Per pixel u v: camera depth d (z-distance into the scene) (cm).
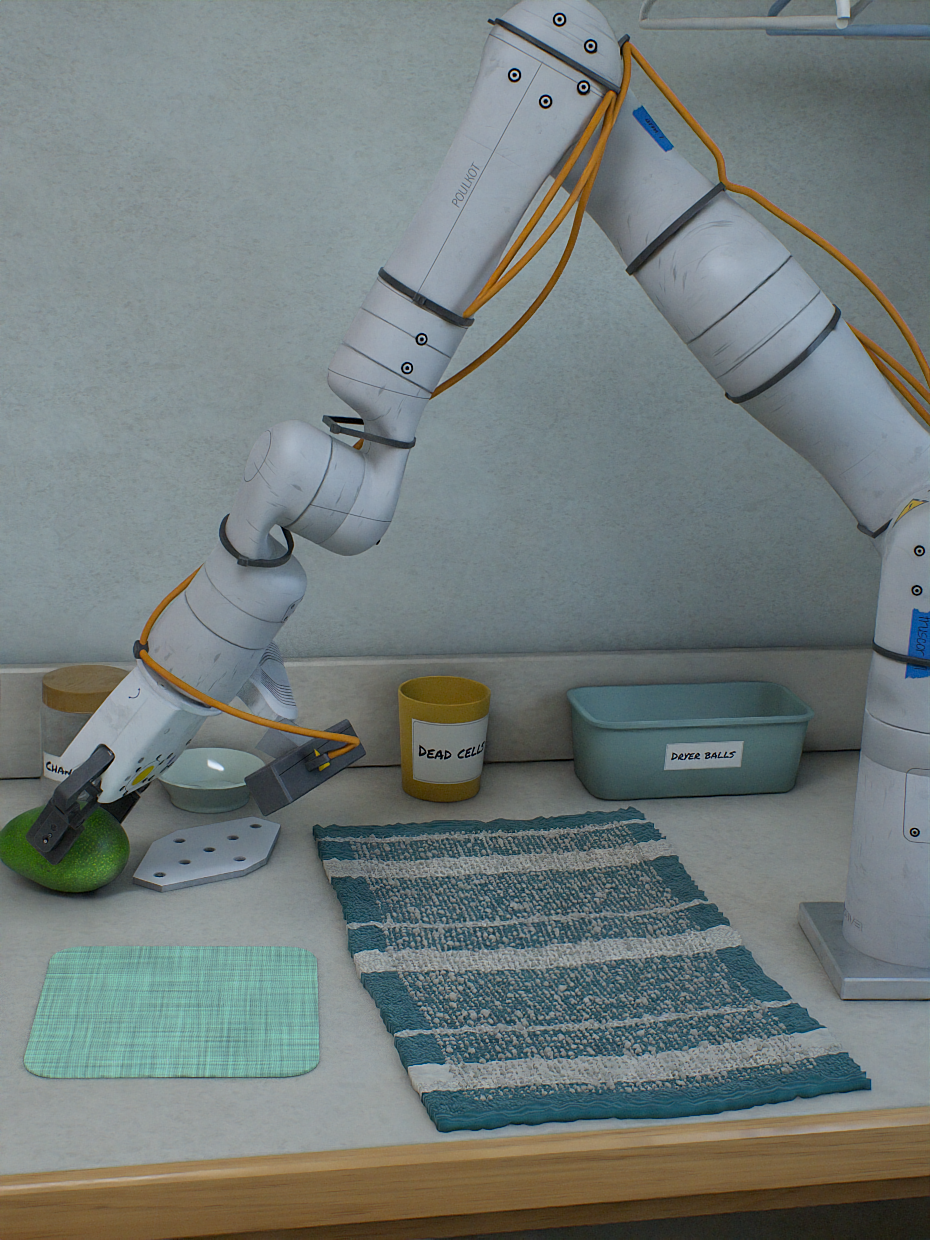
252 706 138.2
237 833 156.2
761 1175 117.8
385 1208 113.0
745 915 146.6
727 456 173.8
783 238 169.1
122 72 154.2
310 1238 116.1
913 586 128.4
